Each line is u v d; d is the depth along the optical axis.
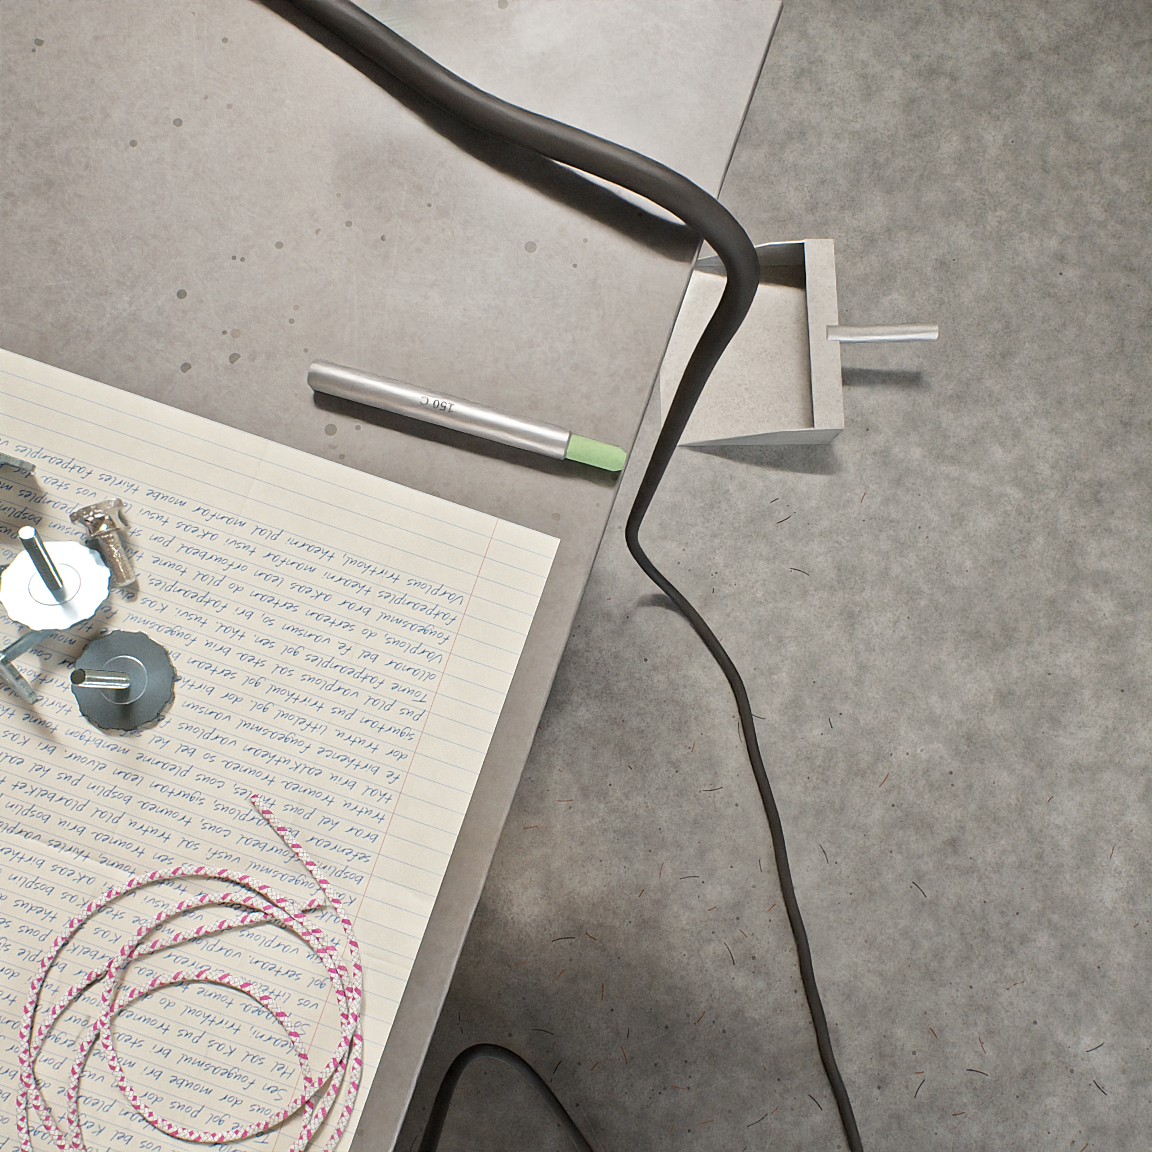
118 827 0.369
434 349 0.397
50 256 0.397
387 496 0.388
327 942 0.362
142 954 0.361
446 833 0.372
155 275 0.397
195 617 0.380
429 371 0.396
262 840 0.370
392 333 0.397
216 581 0.382
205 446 0.388
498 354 0.397
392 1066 0.362
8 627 0.377
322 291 0.399
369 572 0.384
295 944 0.365
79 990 0.359
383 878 0.369
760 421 1.277
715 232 0.396
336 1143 0.355
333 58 0.412
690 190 0.387
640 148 0.411
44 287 0.395
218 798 0.371
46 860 0.367
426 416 0.384
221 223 0.401
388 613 0.382
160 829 0.369
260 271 0.399
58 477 0.385
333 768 0.374
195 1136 0.353
